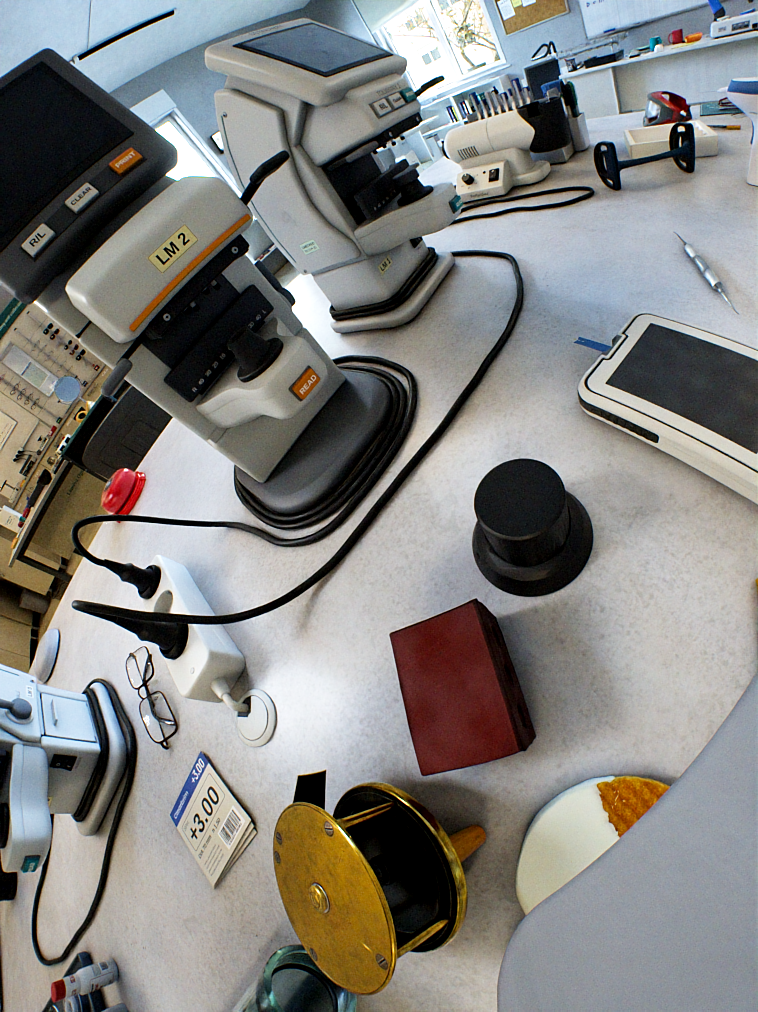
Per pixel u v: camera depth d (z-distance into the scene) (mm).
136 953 169
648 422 185
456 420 298
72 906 226
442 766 136
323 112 211
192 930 169
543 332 297
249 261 257
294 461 351
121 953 173
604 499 205
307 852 128
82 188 138
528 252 375
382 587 257
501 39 2163
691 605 151
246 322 269
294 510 326
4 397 2548
